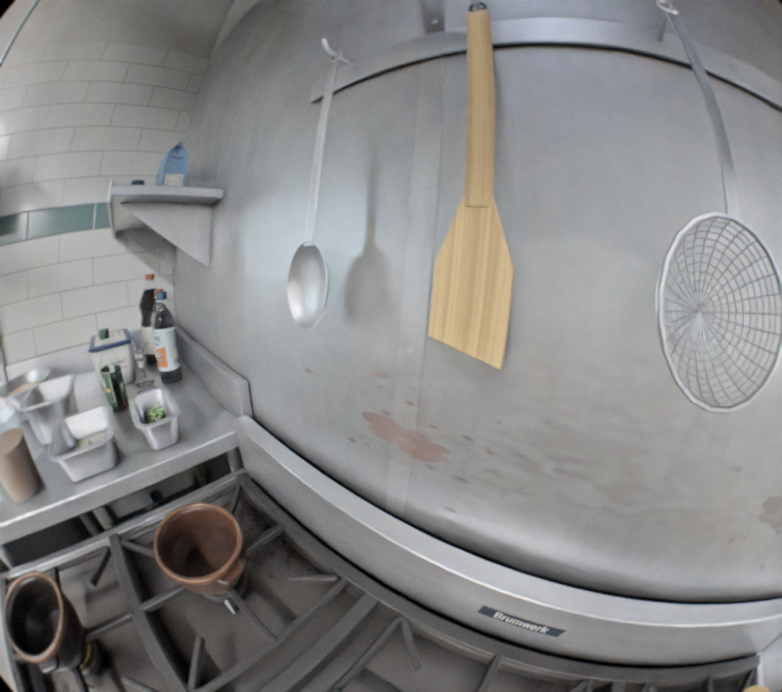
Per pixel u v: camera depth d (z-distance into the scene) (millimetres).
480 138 159
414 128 231
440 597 266
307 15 263
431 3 164
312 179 256
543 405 220
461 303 197
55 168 263
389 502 352
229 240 482
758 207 61
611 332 177
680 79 68
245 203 427
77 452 213
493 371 242
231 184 456
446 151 221
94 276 547
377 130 254
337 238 314
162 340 584
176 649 138
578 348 195
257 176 395
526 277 210
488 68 136
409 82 218
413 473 318
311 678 170
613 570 184
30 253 278
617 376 178
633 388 171
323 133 237
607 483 190
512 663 175
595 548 198
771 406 75
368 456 356
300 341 389
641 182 133
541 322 210
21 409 166
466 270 190
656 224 135
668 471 151
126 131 456
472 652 203
